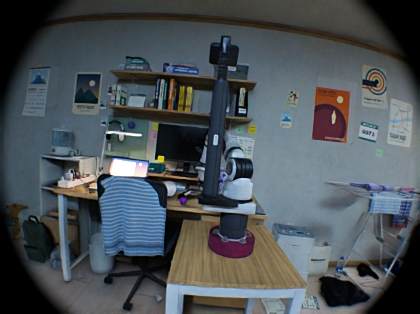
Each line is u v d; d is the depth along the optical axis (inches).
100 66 68.51
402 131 67.87
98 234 61.19
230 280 20.04
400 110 67.36
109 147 67.87
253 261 24.09
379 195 49.36
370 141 68.48
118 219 41.58
